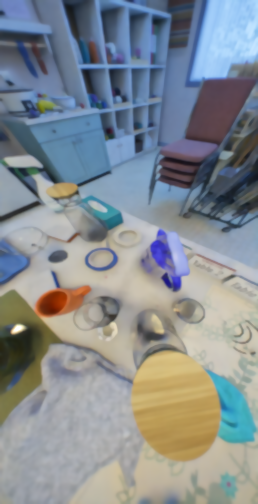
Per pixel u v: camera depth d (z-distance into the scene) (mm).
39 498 192
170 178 1282
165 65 1839
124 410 239
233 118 932
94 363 266
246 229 1422
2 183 1293
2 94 1091
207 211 1614
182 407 97
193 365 111
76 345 308
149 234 515
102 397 239
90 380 239
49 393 213
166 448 87
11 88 1255
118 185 2022
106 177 2184
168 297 370
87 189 1967
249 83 797
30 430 194
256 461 213
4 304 364
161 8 1438
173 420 93
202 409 96
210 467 210
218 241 1329
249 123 1523
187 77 1974
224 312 344
